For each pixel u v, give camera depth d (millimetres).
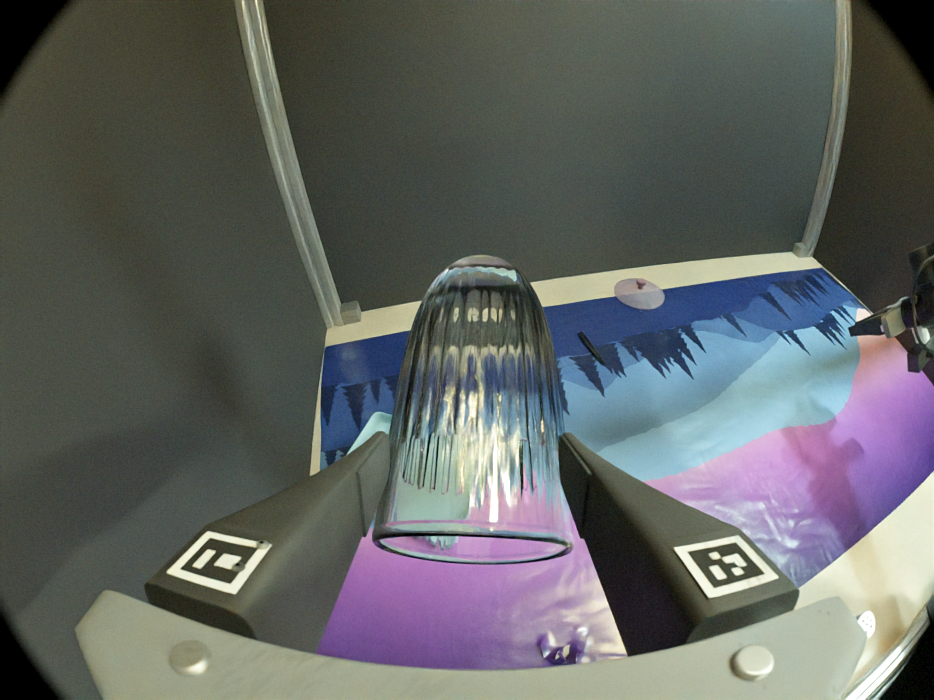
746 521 474
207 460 344
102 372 217
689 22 554
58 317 173
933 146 375
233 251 472
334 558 85
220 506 345
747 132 732
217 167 429
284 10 473
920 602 248
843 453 506
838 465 493
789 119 702
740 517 481
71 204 181
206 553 57
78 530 156
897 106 440
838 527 417
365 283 883
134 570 196
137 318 268
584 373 727
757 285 880
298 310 717
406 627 437
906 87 376
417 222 809
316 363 777
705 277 920
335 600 83
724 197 854
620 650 384
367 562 507
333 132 653
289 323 660
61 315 176
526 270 929
